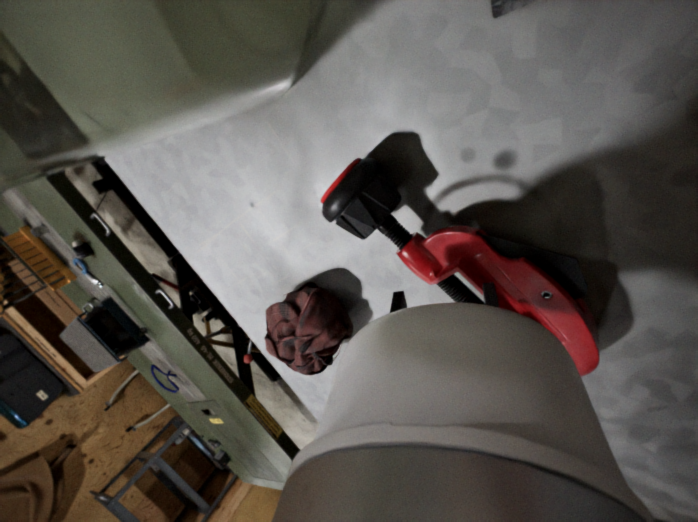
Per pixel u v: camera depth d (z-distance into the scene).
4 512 2.445
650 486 0.192
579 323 0.138
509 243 0.137
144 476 3.195
